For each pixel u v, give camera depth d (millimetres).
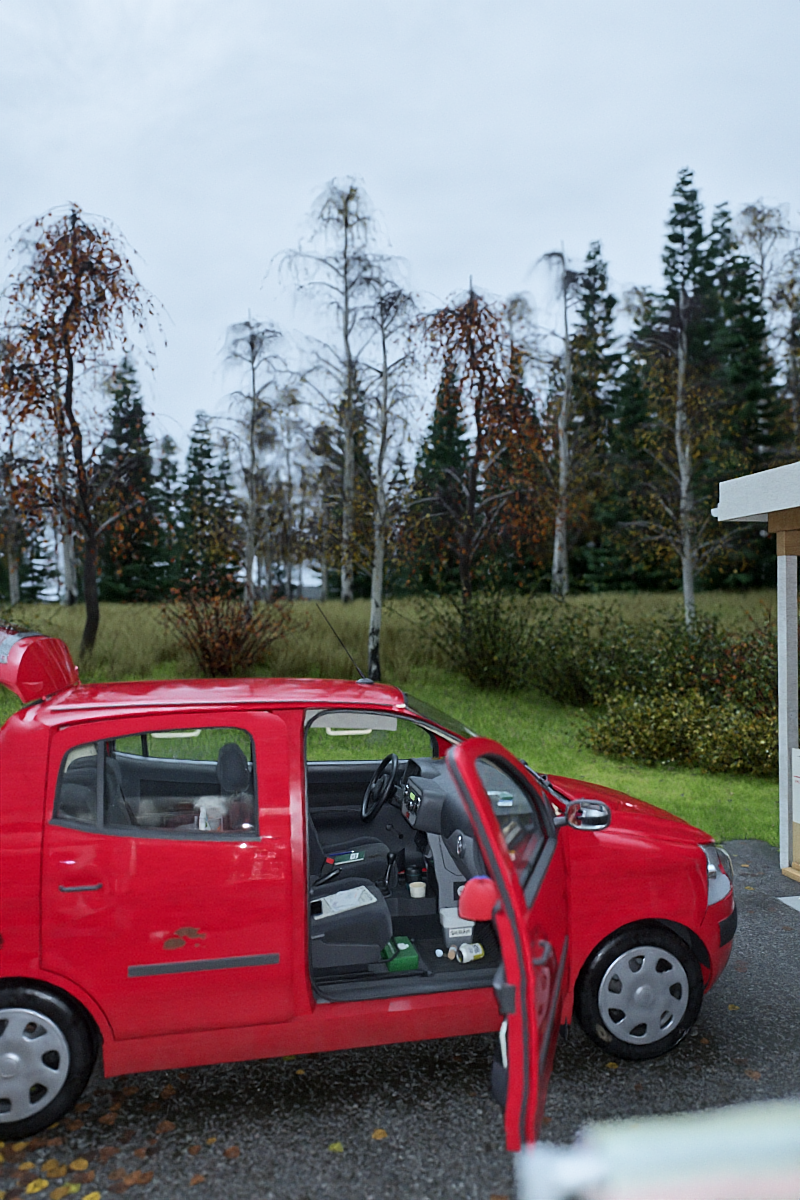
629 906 3270
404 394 12979
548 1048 2519
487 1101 3071
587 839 3257
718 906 3431
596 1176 807
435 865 3791
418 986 3237
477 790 2279
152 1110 3035
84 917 2875
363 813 4217
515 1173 2682
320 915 3415
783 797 5700
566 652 11500
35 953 2841
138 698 3268
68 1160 2768
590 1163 812
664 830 3566
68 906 2869
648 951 3312
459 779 2276
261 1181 2657
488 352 14181
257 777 3091
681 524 13449
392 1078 3230
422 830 3753
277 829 3040
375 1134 2884
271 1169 2713
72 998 2933
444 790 3825
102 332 12371
